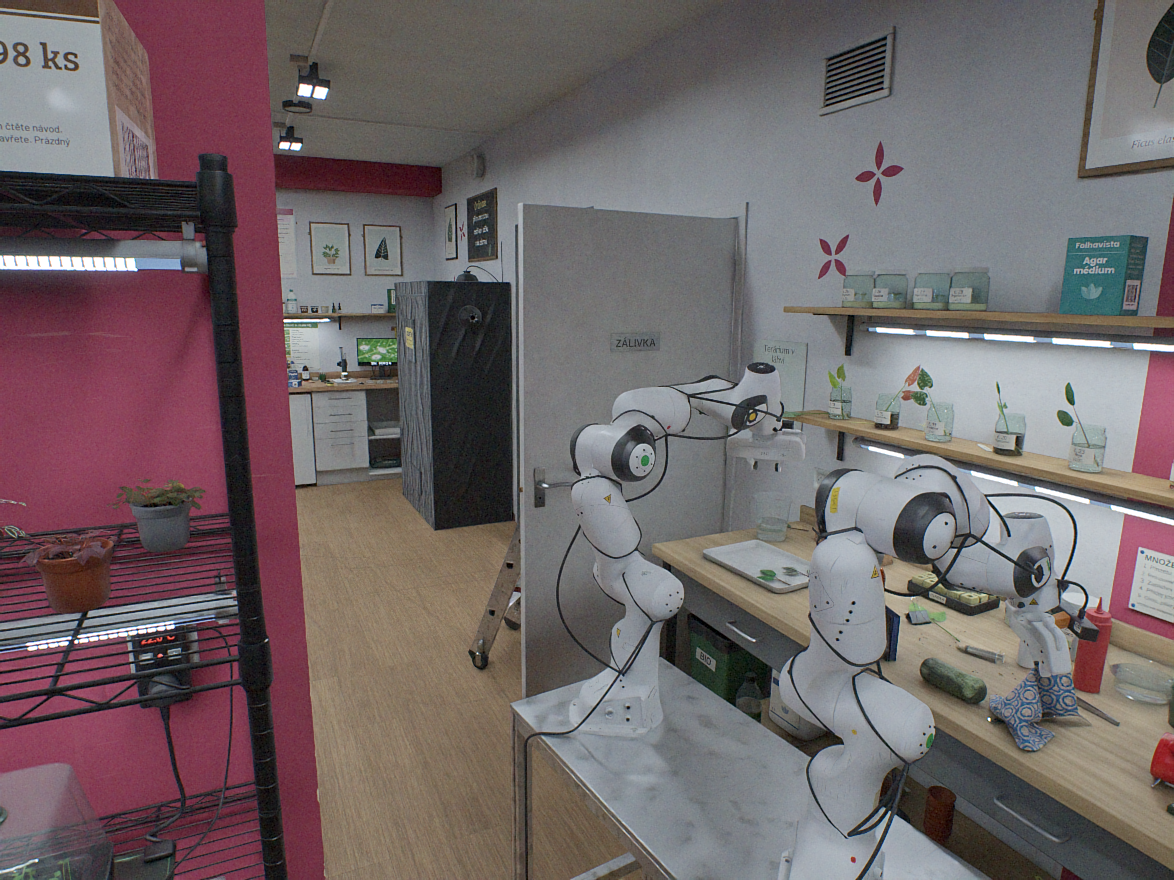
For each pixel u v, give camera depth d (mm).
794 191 2618
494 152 5413
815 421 2370
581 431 1588
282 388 978
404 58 3623
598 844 2301
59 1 532
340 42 3393
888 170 2240
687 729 1677
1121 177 1651
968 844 2005
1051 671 1292
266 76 903
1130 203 1639
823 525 1132
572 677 2941
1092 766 1271
